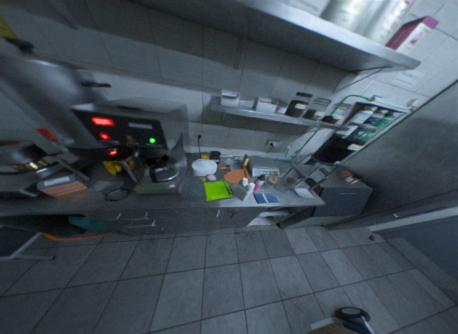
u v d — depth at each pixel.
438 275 1.164
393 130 1.002
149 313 0.751
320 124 0.657
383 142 1.054
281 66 0.611
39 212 0.478
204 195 0.691
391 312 0.953
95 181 0.642
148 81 0.600
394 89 0.768
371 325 0.874
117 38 0.481
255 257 1.113
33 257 0.784
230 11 0.361
